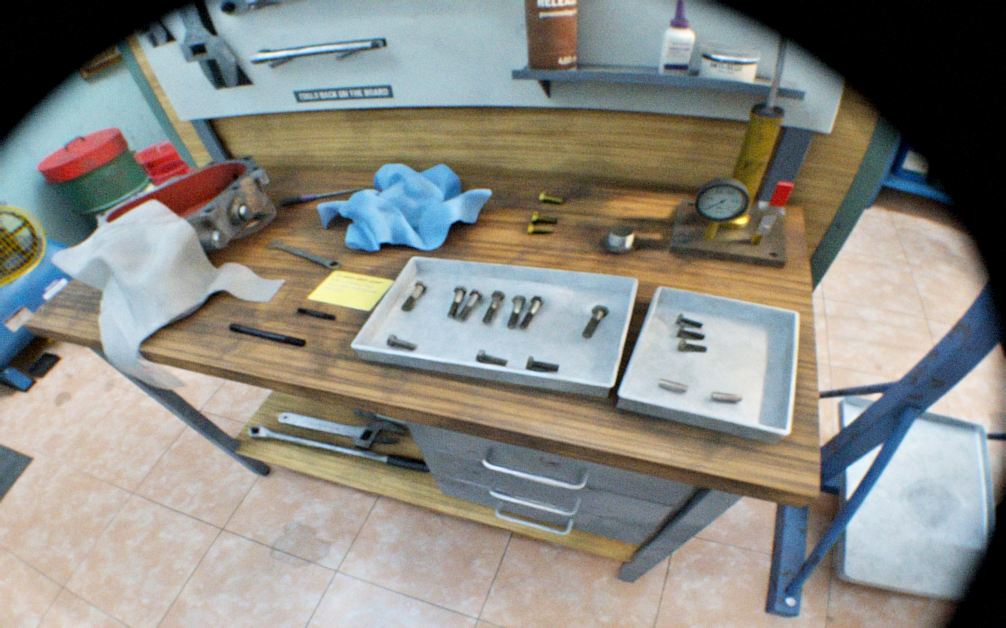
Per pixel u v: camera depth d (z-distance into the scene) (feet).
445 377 1.833
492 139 2.595
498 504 2.877
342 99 2.526
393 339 1.921
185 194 2.699
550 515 2.827
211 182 2.737
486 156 2.710
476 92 2.272
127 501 4.862
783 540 3.623
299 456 4.184
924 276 5.477
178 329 2.237
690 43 1.607
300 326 2.126
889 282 5.474
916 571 3.074
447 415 1.721
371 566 4.136
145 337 2.237
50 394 6.109
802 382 1.616
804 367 1.654
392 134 2.761
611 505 2.349
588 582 3.826
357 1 1.964
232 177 2.749
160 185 2.611
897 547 3.215
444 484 2.969
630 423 1.605
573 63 1.860
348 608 3.930
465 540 4.179
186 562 4.353
